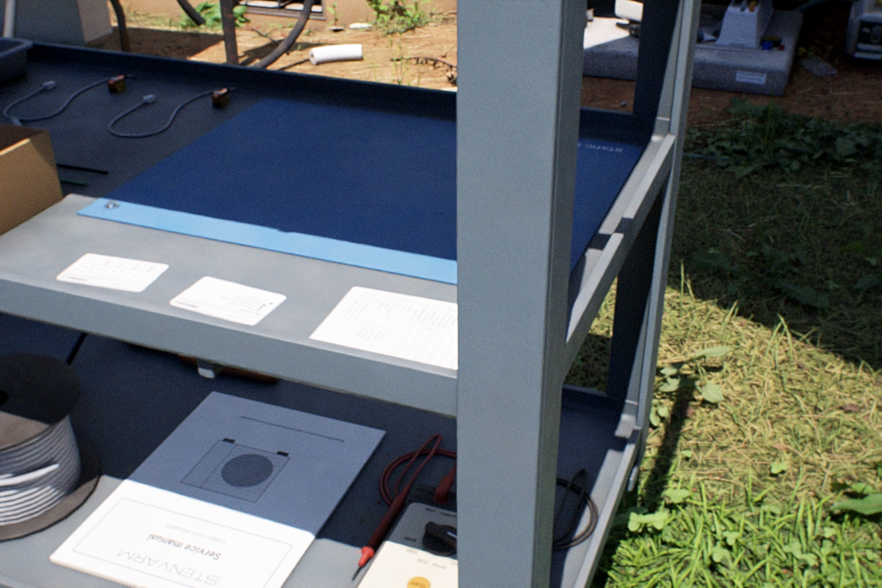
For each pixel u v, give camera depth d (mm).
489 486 596
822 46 2894
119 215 802
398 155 905
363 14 3891
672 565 1175
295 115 999
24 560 924
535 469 576
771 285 1755
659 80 910
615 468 1027
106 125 986
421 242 755
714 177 2166
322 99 1046
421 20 3361
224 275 718
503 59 463
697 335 1609
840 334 1605
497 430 572
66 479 985
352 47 2902
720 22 2837
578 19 474
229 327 616
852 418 1413
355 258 734
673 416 1433
